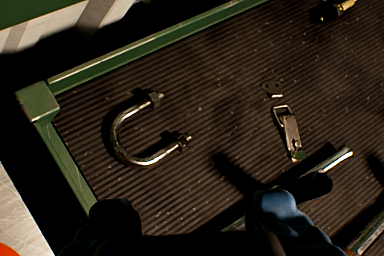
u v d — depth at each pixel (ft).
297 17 2.301
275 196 0.721
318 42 2.307
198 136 1.911
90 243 0.664
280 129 2.075
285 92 2.143
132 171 1.765
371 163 2.217
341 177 2.127
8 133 1.731
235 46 2.110
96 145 1.741
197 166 1.872
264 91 2.100
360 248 1.944
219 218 1.844
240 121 2.008
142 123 1.835
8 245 1.473
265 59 2.153
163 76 1.929
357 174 2.167
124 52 1.763
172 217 1.773
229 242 0.309
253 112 2.046
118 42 2.468
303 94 2.179
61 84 1.687
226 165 1.922
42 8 1.317
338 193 2.095
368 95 2.334
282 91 2.138
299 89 2.179
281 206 0.718
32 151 1.656
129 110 1.786
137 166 1.749
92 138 1.743
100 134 1.758
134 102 1.847
